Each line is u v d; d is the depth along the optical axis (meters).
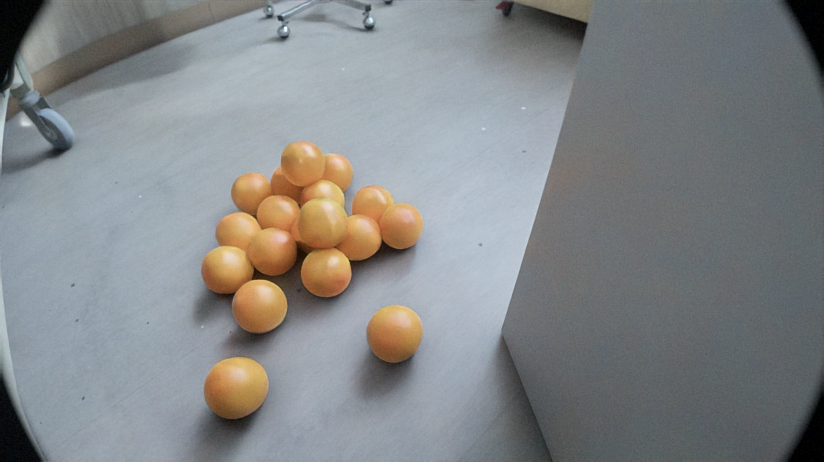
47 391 0.487
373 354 0.532
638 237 0.227
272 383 0.506
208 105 1.028
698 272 0.184
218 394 0.425
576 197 0.289
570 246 0.311
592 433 0.323
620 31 0.205
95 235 0.704
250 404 0.441
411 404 0.484
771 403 0.146
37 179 0.846
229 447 0.450
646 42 0.188
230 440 0.455
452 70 1.108
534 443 0.446
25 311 0.583
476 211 0.714
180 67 1.226
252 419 0.474
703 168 0.170
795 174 0.125
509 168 0.796
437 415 0.474
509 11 1.397
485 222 0.695
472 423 0.466
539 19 1.395
